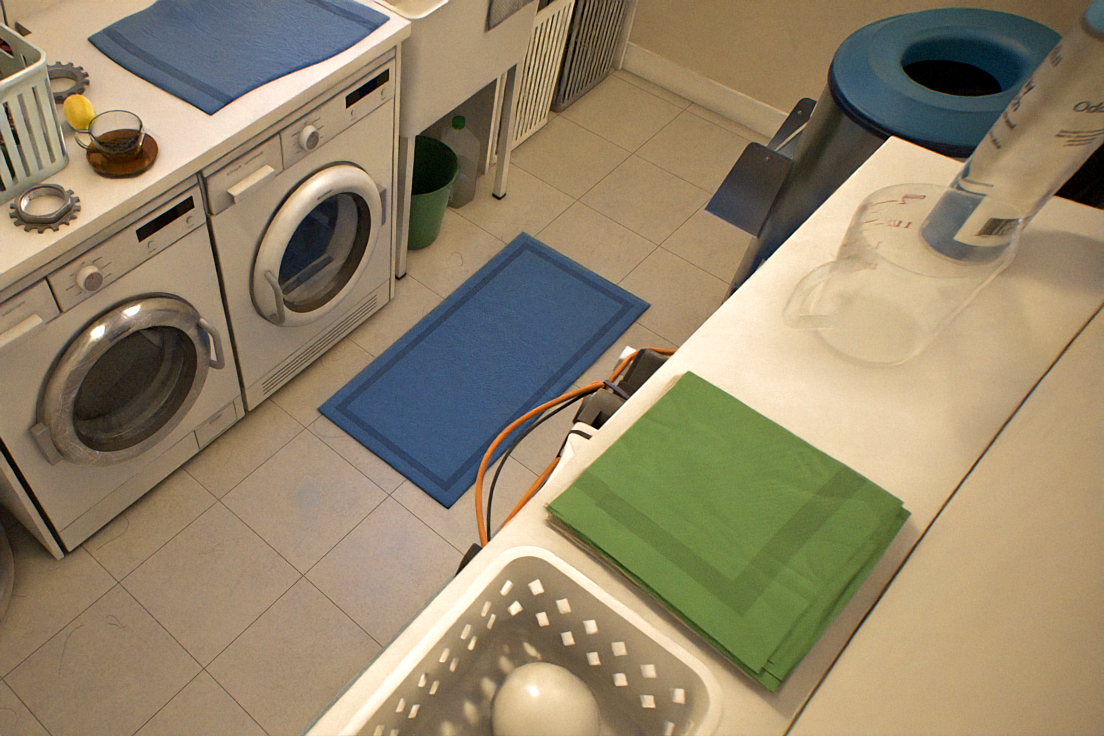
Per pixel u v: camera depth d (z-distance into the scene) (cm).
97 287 181.8
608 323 278.9
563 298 285.4
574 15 321.0
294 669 215.5
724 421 69.9
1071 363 67.8
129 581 228.4
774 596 61.6
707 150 327.3
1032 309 78.8
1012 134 73.8
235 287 219.3
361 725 48.9
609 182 317.7
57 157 177.4
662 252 298.0
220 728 207.6
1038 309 78.8
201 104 192.1
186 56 201.8
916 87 182.4
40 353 184.0
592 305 283.5
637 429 69.6
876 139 184.3
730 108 334.2
